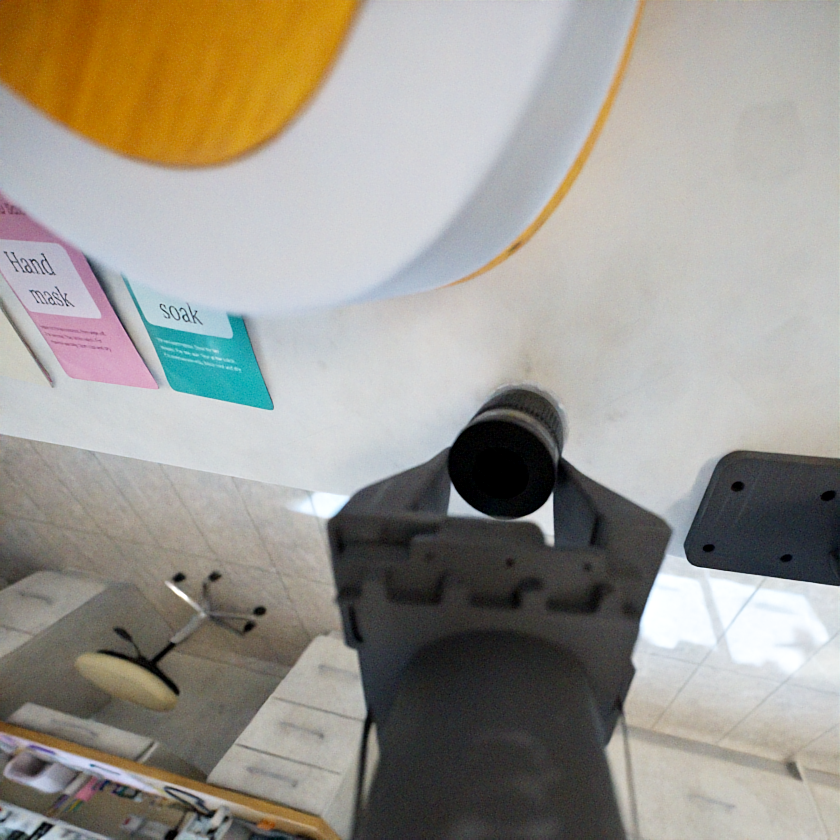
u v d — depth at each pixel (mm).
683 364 160
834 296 136
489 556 90
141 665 1412
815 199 122
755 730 1602
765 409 164
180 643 1640
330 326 182
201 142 68
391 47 57
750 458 169
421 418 203
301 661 1618
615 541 109
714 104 115
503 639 91
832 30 102
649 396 171
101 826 1578
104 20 60
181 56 61
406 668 101
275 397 215
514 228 113
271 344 195
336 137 65
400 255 74
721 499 185
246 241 78
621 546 110
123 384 228
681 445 182
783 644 1249
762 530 190
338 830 1354
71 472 1491
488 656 86
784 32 104
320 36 56
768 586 1113
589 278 149
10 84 68
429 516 100
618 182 130
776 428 168
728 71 110
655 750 1676
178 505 1477
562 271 149
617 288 149
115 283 192
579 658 101
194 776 1536
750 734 1629
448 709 75
